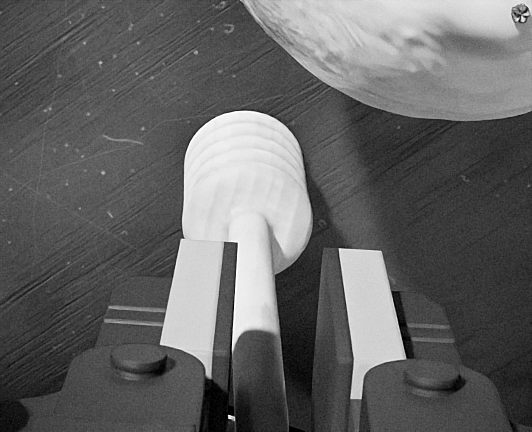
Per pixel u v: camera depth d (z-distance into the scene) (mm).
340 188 247
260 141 228
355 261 159
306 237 222
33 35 232
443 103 167
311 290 255
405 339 149
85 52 234
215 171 218
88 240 249
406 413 118
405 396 122
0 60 234
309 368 262
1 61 234
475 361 263
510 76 160
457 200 249
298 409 265
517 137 244
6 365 258
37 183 244
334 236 251
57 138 240
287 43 175
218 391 133
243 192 218
